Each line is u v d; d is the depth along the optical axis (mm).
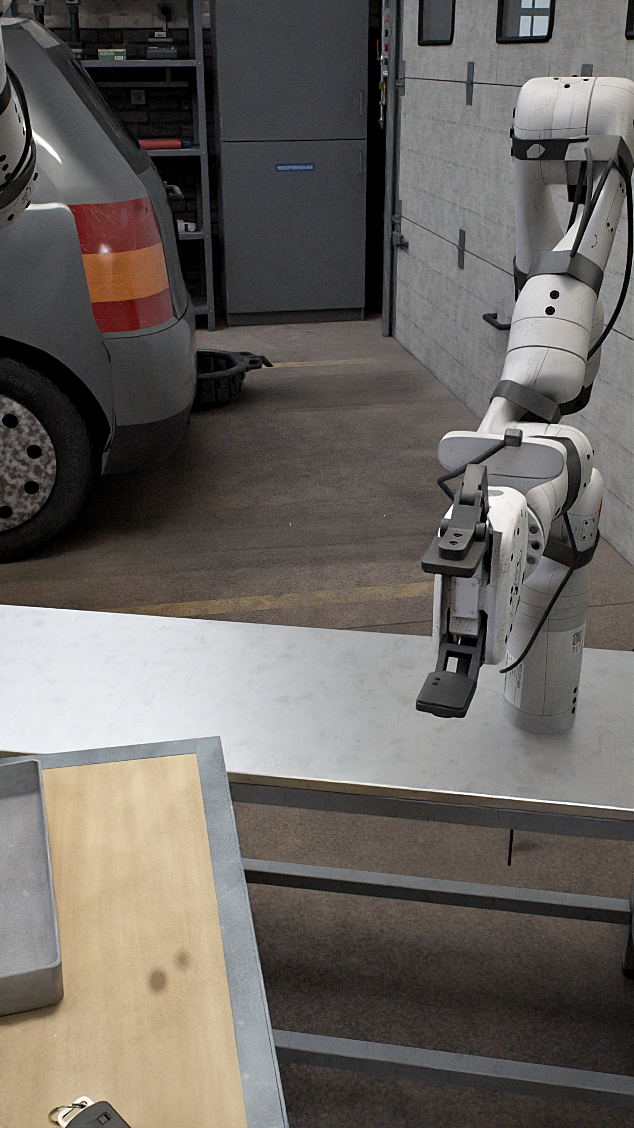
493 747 1317
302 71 5409
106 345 2910
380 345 5487
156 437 3088
